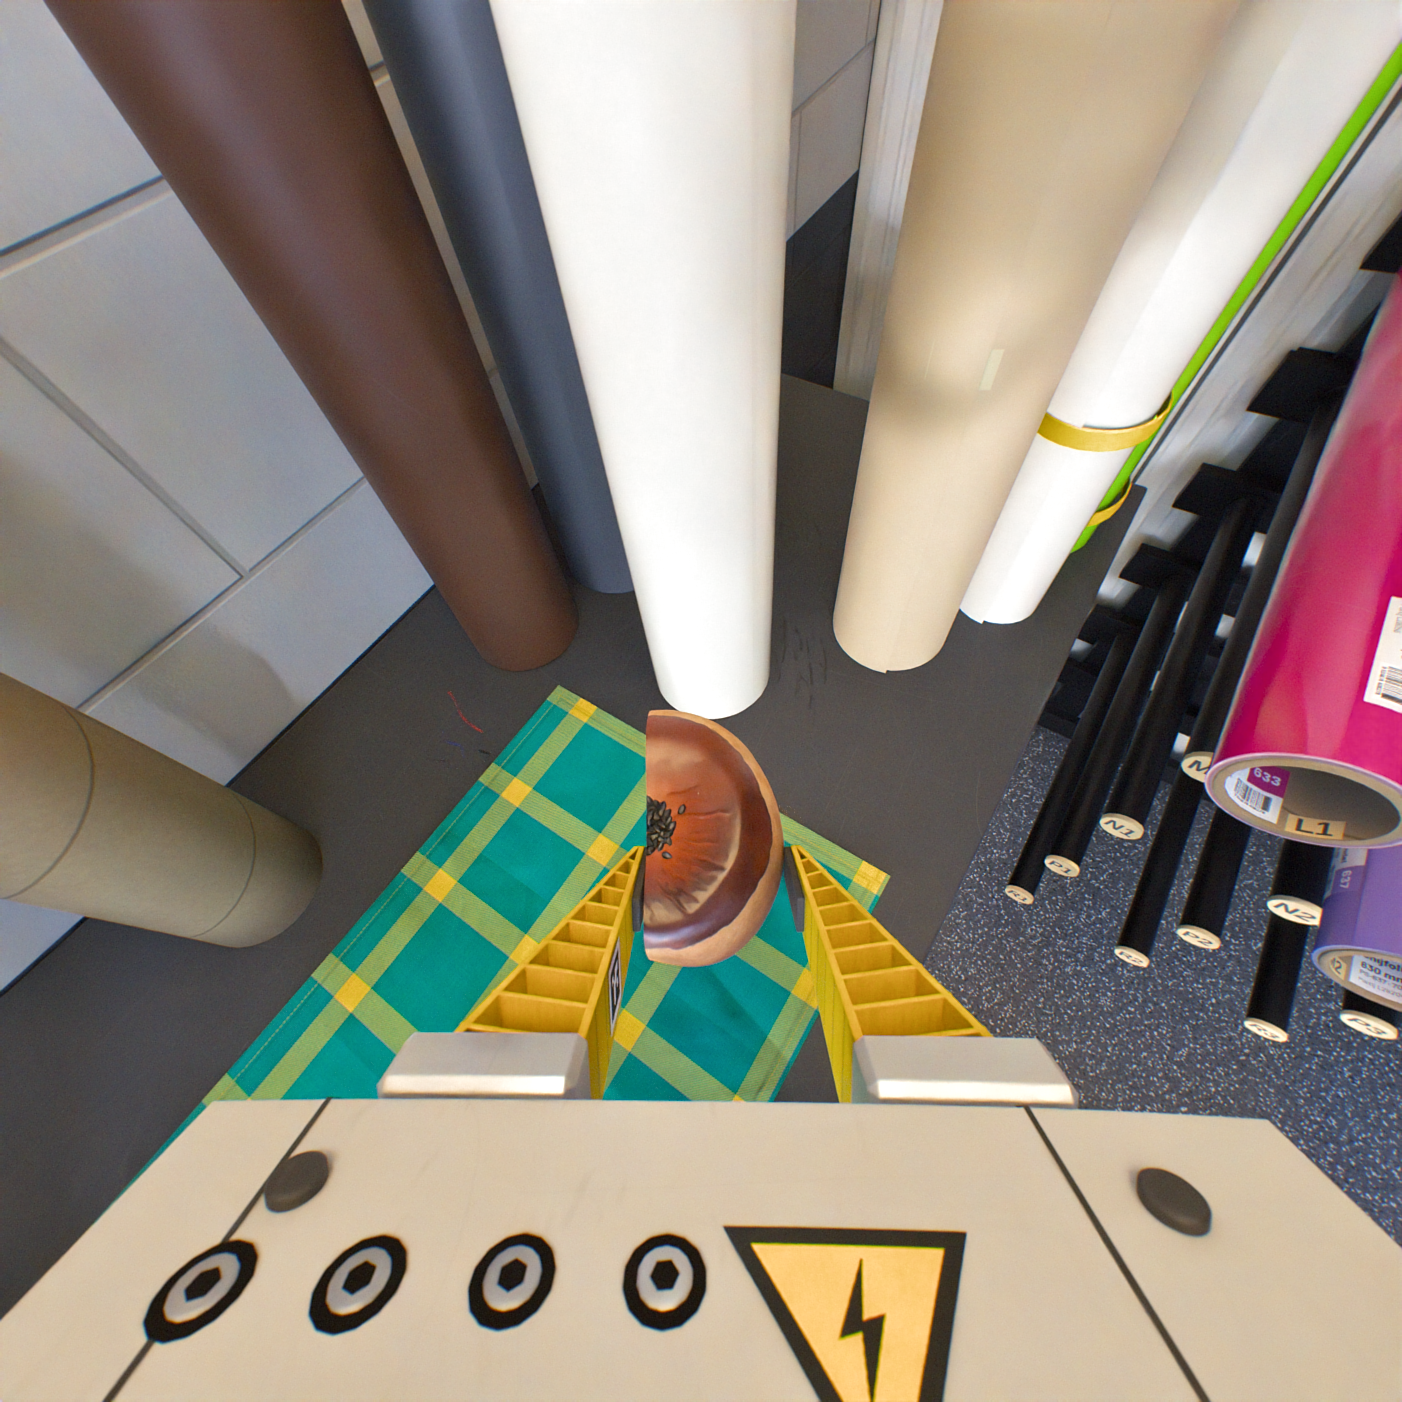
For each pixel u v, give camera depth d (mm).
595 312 240
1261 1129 81
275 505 441
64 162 304
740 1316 61
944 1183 73
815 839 444
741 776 186
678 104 184
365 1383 57
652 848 180
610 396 271
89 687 400
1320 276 743
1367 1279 65
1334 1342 60
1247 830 822
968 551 395
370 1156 78
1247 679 456
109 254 326
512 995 119
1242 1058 1164
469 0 259
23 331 314
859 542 421
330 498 471
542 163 209
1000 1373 57
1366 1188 1073
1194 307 308
